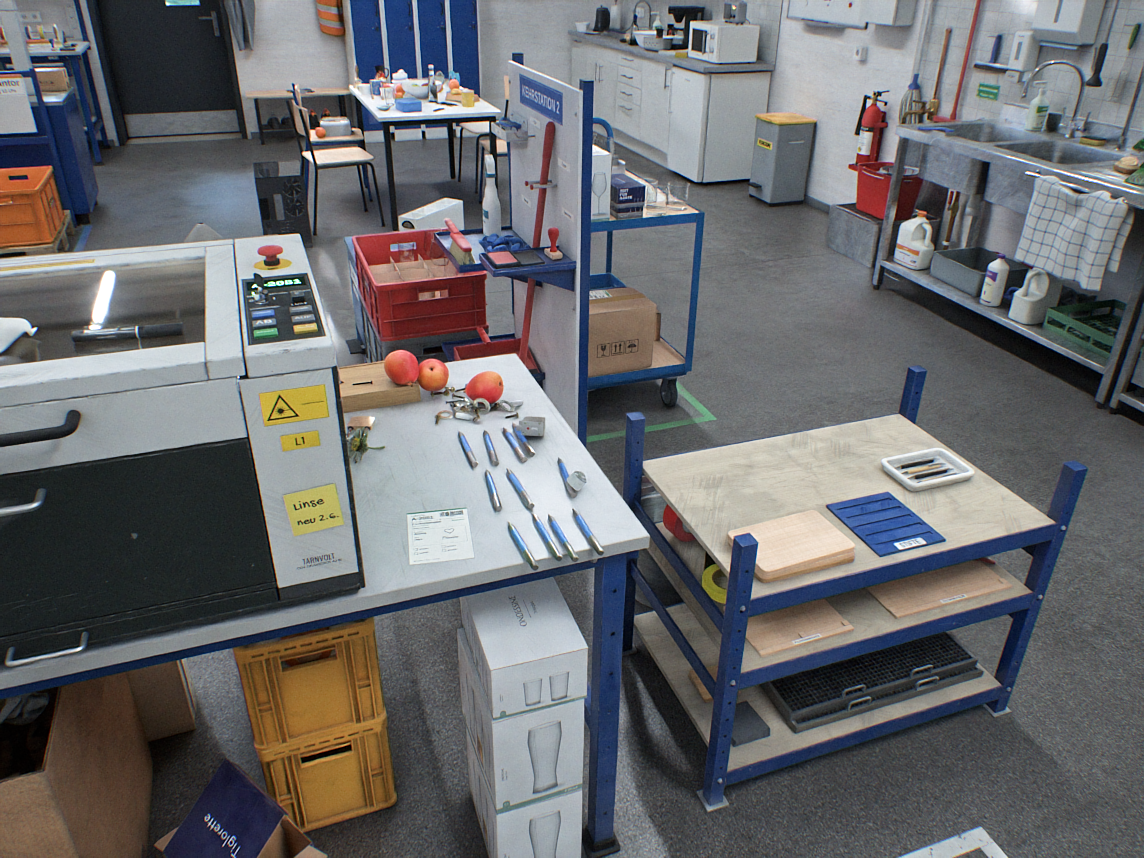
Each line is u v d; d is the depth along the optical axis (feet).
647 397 12.533
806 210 21.326
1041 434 11.726
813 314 15.394
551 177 8.413
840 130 20.250
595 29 29.233
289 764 6.057
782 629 6.413
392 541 4.889
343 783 6.320
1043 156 14.279
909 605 6.662
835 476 7.048
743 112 22.635
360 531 4.967
